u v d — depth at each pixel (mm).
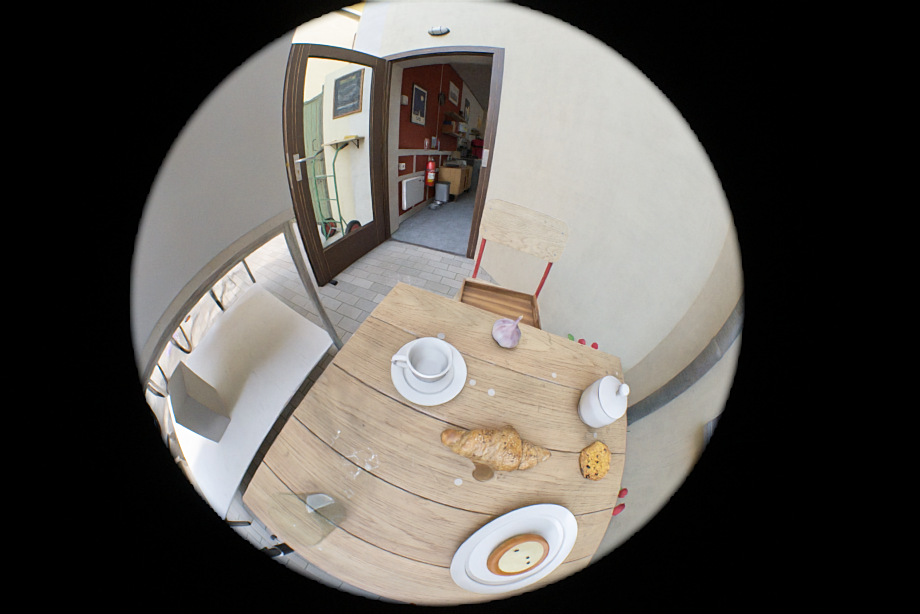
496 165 1206
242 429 415
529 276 1299
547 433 218
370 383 272
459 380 274
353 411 235
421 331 353
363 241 1744
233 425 403
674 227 304
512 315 754
